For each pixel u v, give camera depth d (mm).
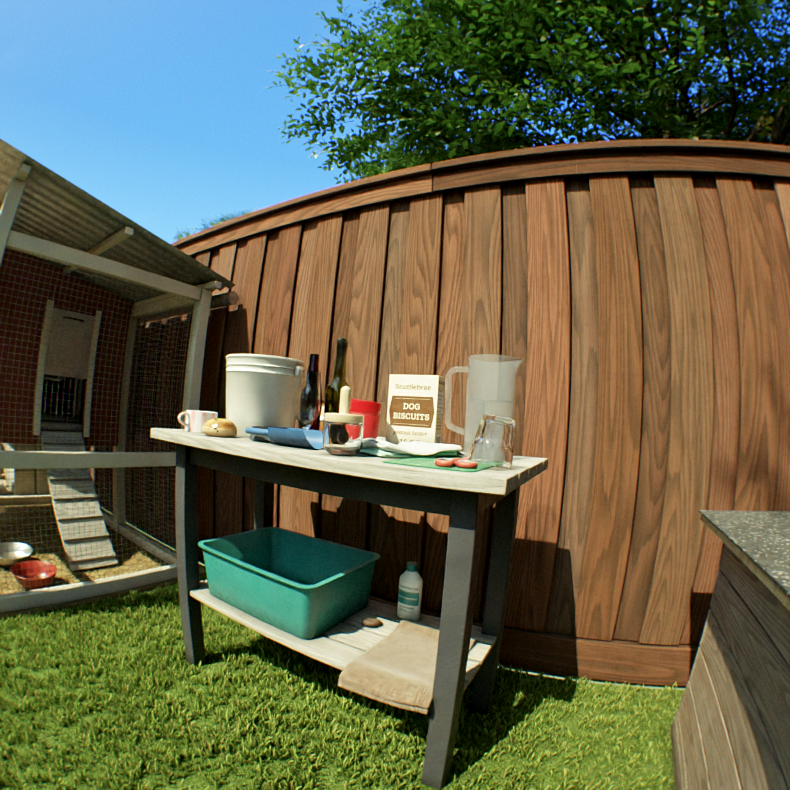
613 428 1170
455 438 1398
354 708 935
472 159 1405
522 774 690
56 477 1591
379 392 1561
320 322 1696
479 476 640
